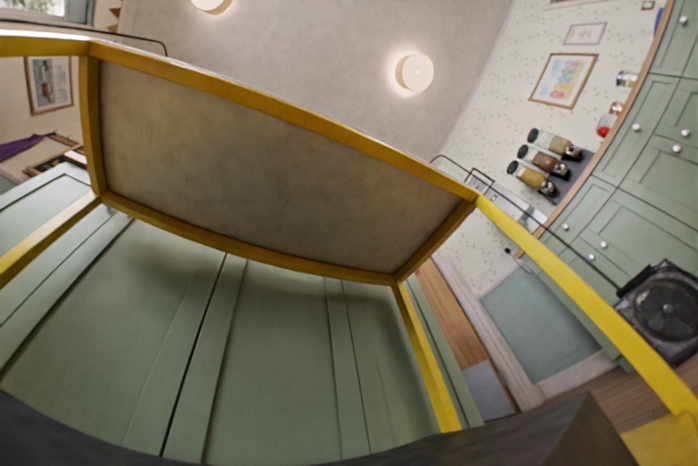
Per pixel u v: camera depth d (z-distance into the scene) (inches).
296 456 7.96
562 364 21.08
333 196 19.09
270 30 68.95
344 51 73.23
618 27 20.94
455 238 72.45
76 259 13.64
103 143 15.82
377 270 25.40
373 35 69.95
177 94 14.22
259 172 17.73
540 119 47.53
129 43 65.85
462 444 4.39
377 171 17.90
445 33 67.73
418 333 17.94
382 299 25.14
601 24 25.46
